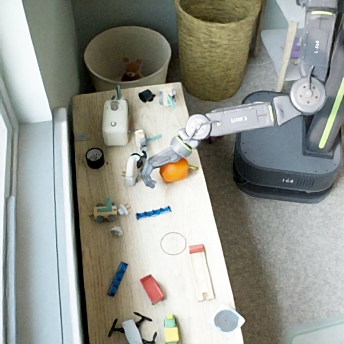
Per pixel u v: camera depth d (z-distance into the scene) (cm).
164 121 155.2
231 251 195.7
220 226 202.7
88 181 141.7
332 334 172.9
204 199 137.8
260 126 122.8
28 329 87.2
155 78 217.8
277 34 248.6
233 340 113.6
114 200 137.8
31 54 101.0
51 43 133.1
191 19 203.2
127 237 130.8
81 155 147.4
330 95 166.5
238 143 197.2
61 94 144.9
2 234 91.3
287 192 199.5
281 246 196.7
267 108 121.7
